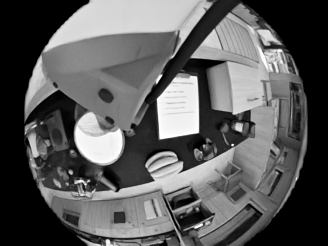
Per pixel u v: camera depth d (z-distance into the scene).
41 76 0.637
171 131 0.519
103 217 0.990
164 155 0.502
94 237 0.536
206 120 0.573
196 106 0.532
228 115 0.620
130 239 0.678
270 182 4.039
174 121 0.514
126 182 0.510
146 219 1.055
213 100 0.529
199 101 0.533
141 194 1.586
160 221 1.012
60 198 1.001
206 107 0.557
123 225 0.915
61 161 0.370
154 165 0.466
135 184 0.527
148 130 0.491
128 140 0.473
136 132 0.477
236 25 1.494
